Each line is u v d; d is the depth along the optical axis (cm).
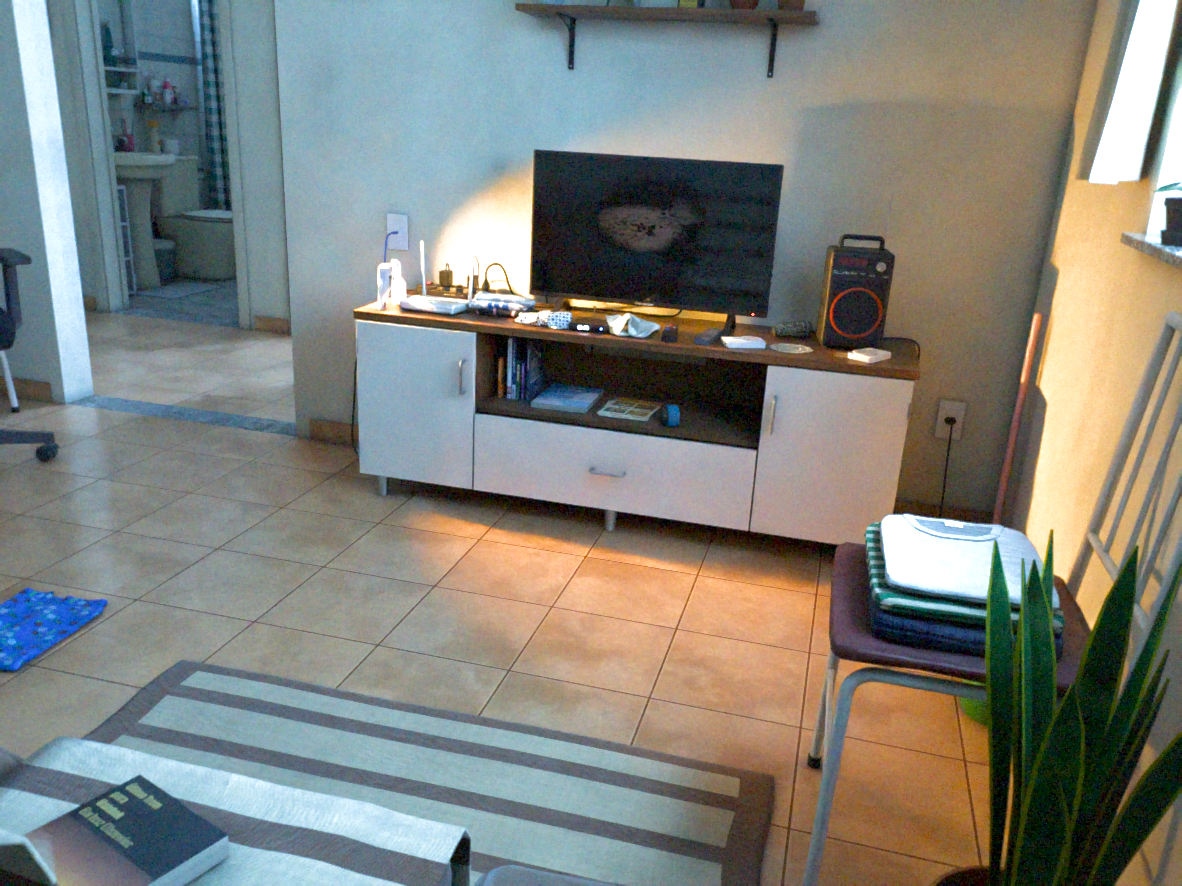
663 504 285.7
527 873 102.7
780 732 204.1
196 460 337.9
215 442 356.4
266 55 484.2
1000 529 164.5
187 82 675.3
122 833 98.9
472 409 292.9
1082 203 243.3
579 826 173.0
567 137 308.1
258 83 489.6
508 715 204.7
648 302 295.2
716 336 279.1
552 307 313.6
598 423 286.6
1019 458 276.9
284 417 388.5
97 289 548.8
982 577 146.6
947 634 142.0
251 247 517.4
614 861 165.4
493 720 201.5
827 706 173.6
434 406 296.0
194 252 659.4
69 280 384.2
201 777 113.1
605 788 183.1
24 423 365.6
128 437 356.7
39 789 109.5
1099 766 119.5
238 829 105.0
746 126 293.3
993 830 124.9
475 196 321.6
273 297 522.7
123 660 217.7
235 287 642.8
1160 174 182.7
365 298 342.8
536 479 294.2
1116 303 199.5
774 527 278.9
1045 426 249.1
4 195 369.1
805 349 273.7
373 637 231.9
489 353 299.5
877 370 259.1
